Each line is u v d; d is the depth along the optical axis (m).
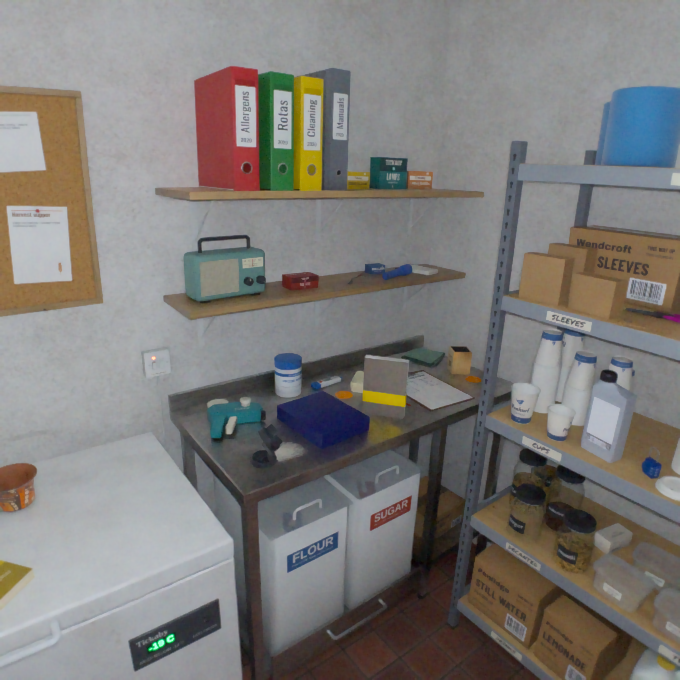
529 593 1.619
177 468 1.438
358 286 1.806
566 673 1.531
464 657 1.799
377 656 1.798
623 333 1.212
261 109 1.386
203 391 1.766
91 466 1.428
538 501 1.554
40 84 1.249
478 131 1.990
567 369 1.671
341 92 1.500
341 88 1.496
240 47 1.534
